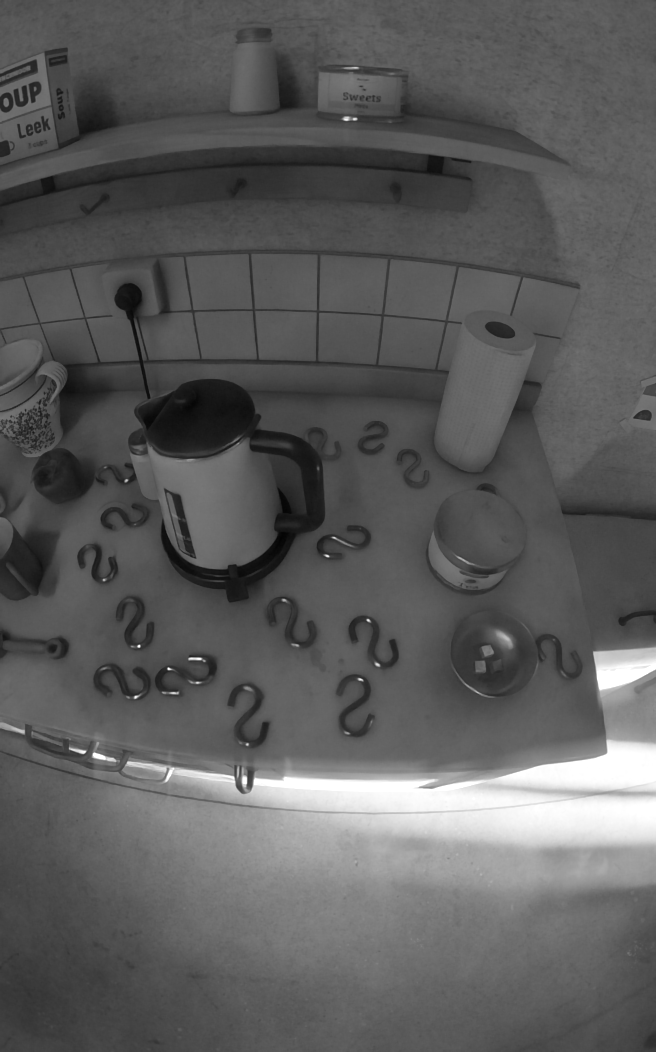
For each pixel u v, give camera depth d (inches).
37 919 33.51
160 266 24.37
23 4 9.38
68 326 27.30
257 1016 30.61
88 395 31.69
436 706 20.49
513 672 21.18
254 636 22.08
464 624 21.63
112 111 16.32
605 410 32.65
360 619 22.60
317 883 41.37
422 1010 31.74
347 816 46.20
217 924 37.42
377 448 29.11
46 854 38.98
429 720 20.10
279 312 27.34
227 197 20.71
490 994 32.58
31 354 25.61
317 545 24.92
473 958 35.73
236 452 18.16
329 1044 28.74
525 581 24.52
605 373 29.84
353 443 29.68
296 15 13.08
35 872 37.24
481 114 17.05
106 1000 28.81
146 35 13.06
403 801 47.42
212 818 44.93
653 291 23.93
